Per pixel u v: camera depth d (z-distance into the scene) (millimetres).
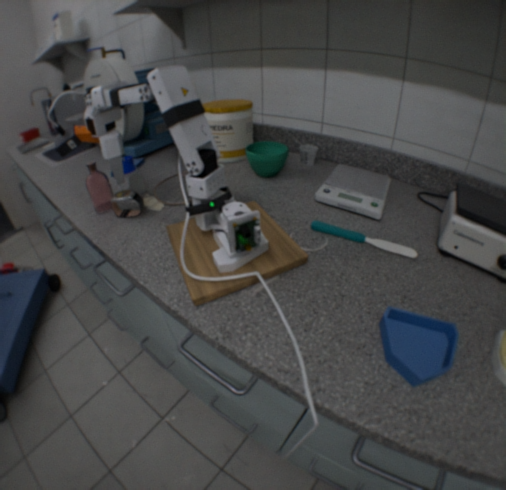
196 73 816
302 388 228
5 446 641
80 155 886
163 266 378
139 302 532
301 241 414
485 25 296
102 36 998
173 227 431
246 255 348
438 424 173
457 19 327
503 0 240
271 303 318
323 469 489
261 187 569
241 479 700
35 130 1386
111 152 380
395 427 182
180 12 699
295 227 445
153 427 858
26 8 1318
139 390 990
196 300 310
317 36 534
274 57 632
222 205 347
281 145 615
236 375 385
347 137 638
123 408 913
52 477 603
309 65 591
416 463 213
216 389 558
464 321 262
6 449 632
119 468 699
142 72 736
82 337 1196
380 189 498
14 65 1491
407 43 423
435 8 342
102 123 357
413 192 540
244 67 702
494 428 149
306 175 614
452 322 264
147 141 771
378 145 597
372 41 467
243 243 307
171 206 520
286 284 343
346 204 468
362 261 369
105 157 381
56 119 1150
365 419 194
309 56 576
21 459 621
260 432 594
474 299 286
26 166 885
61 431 777
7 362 849
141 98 291
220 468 736
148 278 359
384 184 517
